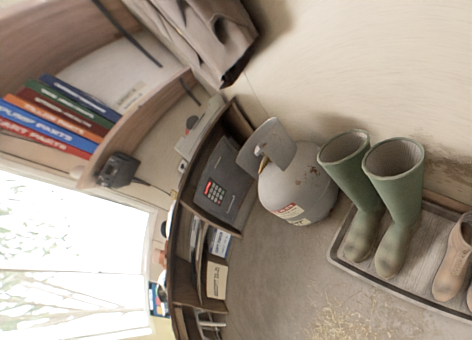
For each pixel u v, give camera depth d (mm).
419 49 135
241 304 548
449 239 553
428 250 595
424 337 513
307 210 481
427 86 215
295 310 551
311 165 409
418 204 400
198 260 262
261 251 635
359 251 540
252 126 449
